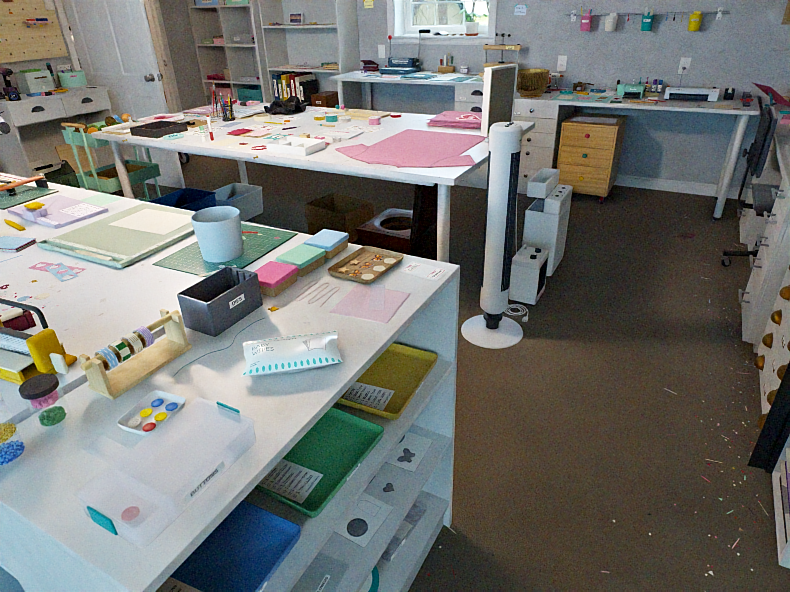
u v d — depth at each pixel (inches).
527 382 90.33
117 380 35.23
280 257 48.71
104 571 23.66
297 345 36.37
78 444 30.61
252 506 38.34
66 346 39.55
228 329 40.89
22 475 28.70
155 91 175.06
